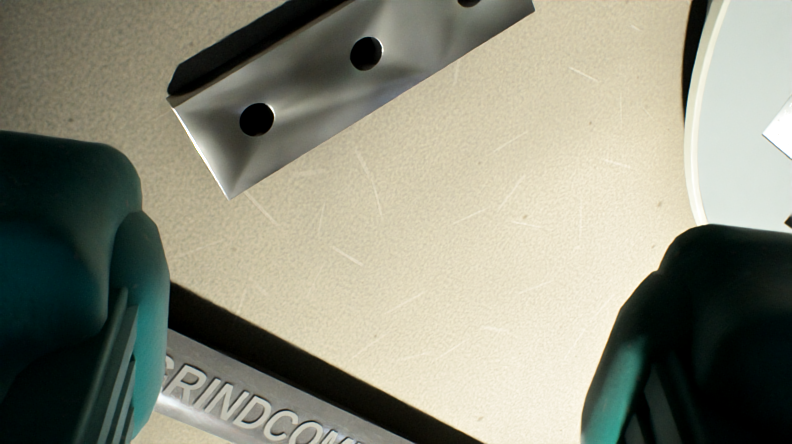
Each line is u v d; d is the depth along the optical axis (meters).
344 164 0.170
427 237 0.187
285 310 0.179
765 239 0.074
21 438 0.056
